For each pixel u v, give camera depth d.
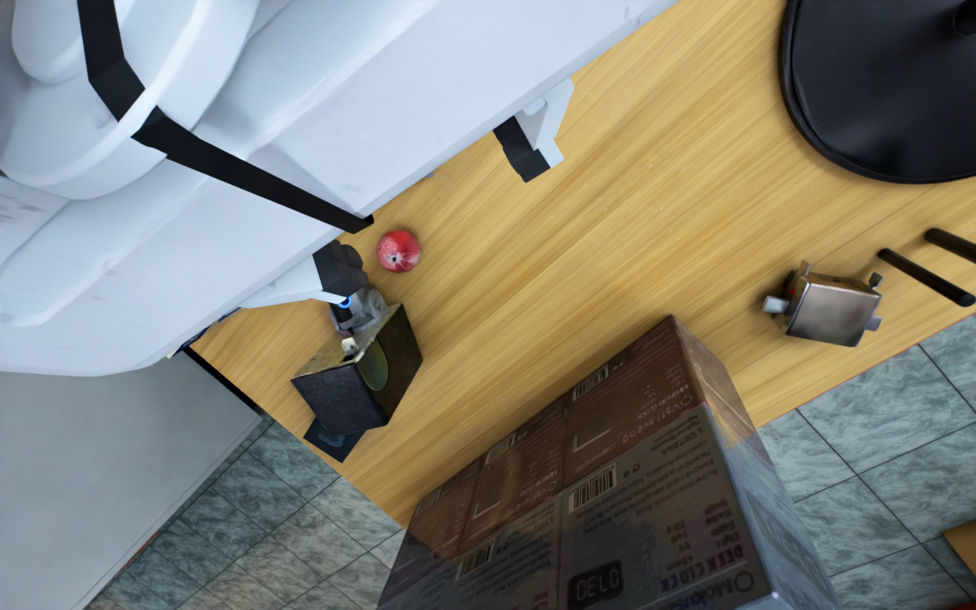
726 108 0.338
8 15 0.084
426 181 0.403
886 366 1.296
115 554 1.214
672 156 0.358
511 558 0.334
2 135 0.076
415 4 0.080
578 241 0.397
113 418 1.402
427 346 0.469
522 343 0.446
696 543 0.226
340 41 0.081
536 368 0.454
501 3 0.084
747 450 0.288
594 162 0.370
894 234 0.349
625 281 0.403
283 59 0.080
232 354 0.524
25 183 0.072
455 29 0.085
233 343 0.518
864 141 0.318
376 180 0.112
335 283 0.167
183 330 0.137
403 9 0.080
